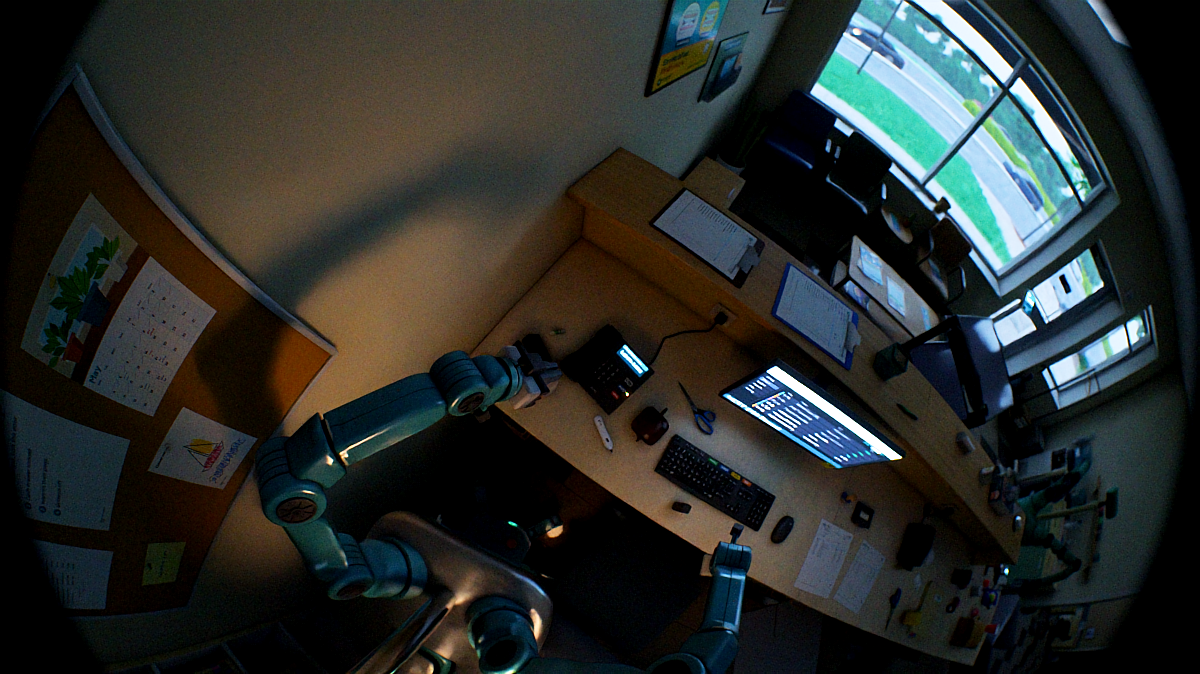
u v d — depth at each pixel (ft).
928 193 7.000
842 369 2.832
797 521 3.277
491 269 2.962
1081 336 3.568
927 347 4.910
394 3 0.779
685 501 3.280
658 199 3.303
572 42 1.785
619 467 3.350
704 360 3.917
